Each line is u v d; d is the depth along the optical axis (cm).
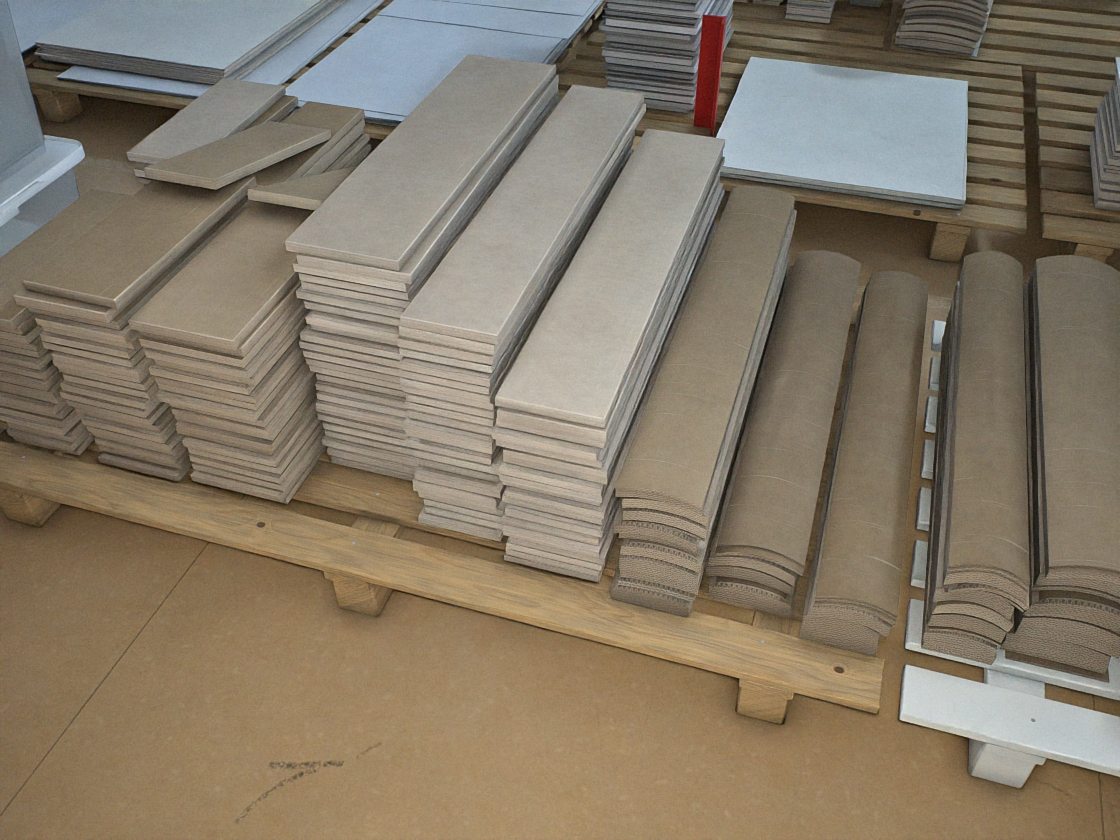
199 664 166.4
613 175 196.2
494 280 152.6
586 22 336.1
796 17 334.9
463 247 159.4
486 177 174.4
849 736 156.0
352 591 170.0
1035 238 260.6
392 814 147.1
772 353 187.3
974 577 136.6
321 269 155.8
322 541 168.6
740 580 156.2
